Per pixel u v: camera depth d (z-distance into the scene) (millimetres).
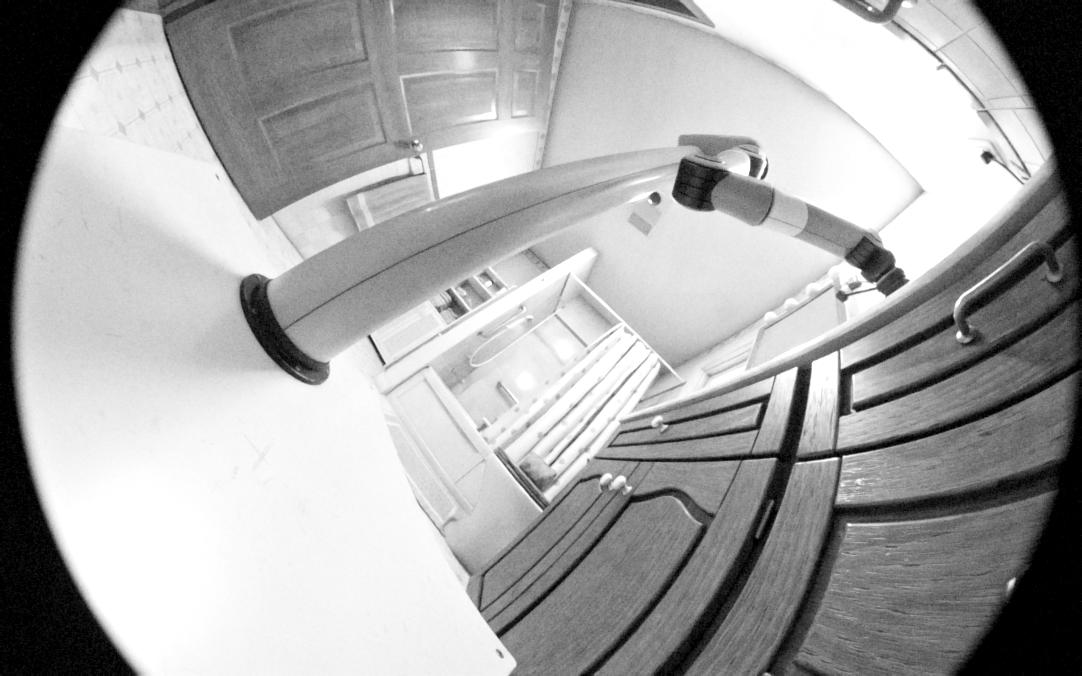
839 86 388
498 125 1371
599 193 406
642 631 134
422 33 702
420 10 607
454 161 1682
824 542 89
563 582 279
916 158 293
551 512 586
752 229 1319
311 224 1218
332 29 458
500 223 303
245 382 115
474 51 917
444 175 1719
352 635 60
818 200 915
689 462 325
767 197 305
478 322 1843
